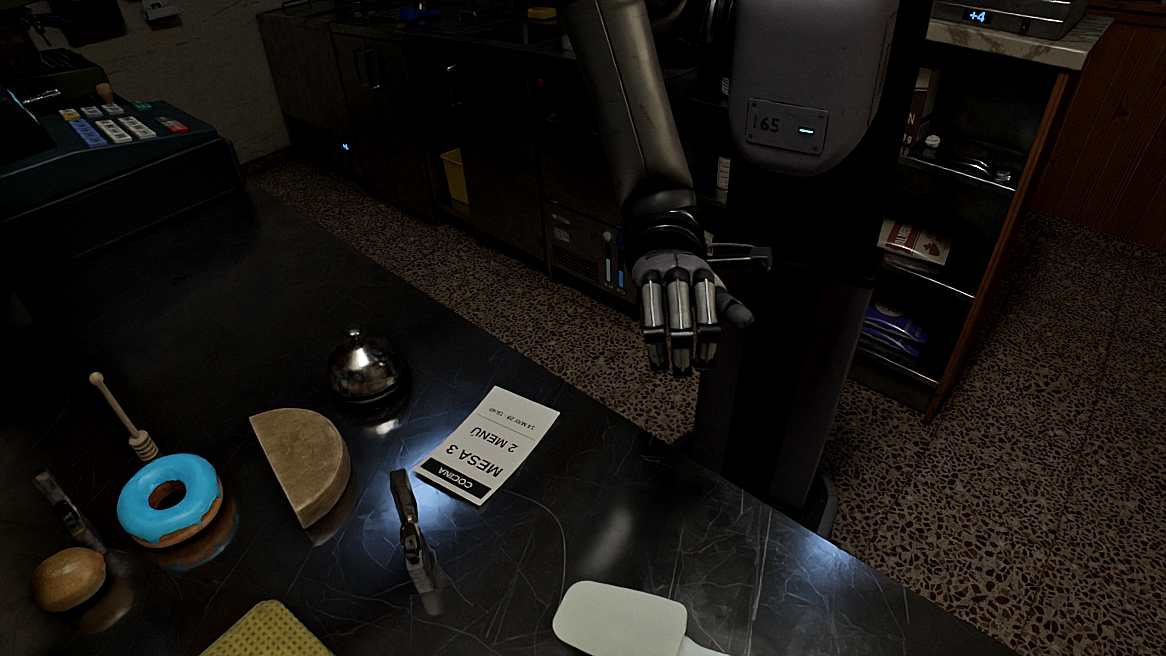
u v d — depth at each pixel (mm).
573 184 1990
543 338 2126
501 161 2192
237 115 3275
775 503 1254
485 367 651
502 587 452
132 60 2748
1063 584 1292
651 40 458
